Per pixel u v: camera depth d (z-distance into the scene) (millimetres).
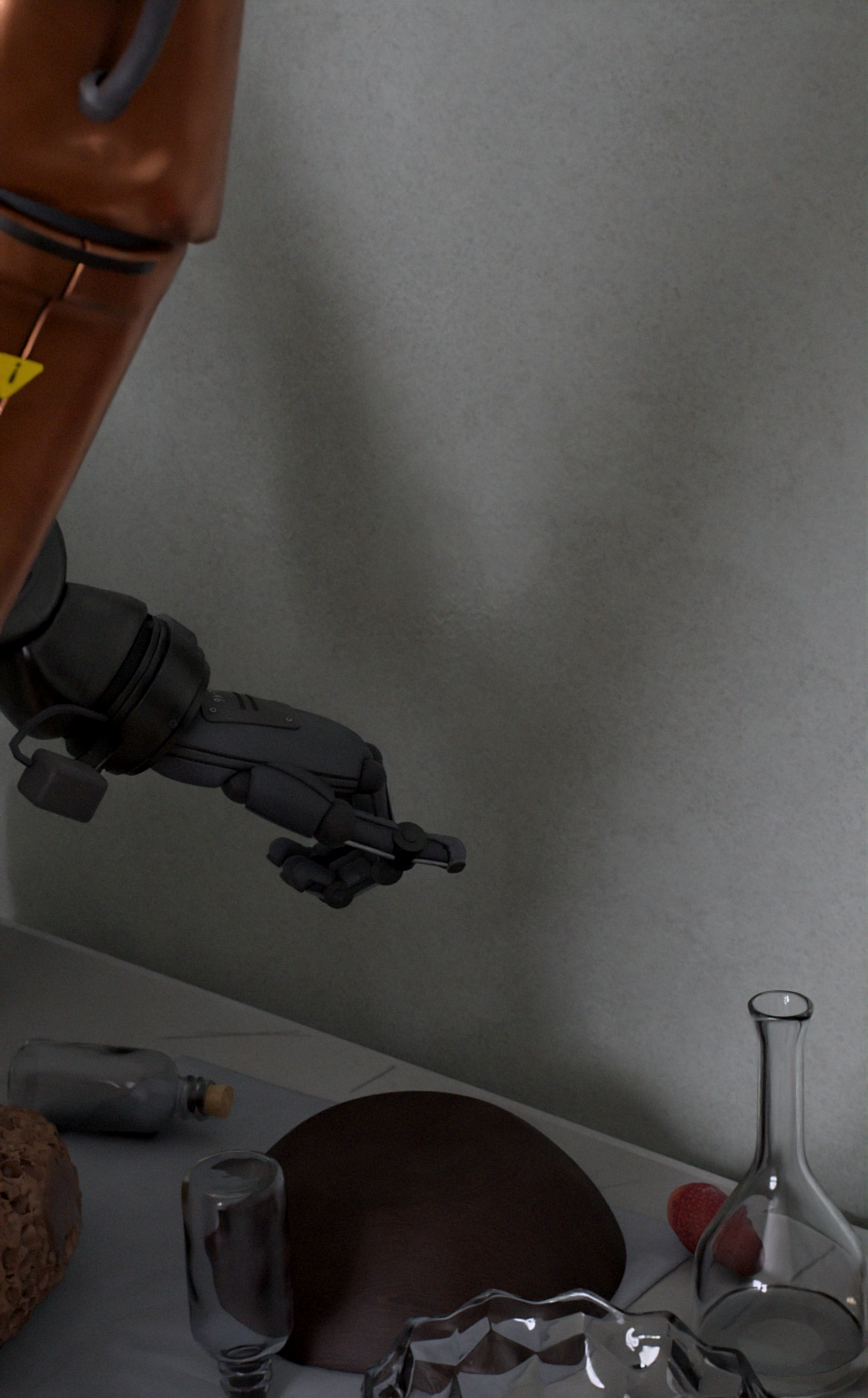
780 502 1116
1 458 617
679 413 1137
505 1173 1119
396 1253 1086
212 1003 1399
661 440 1147
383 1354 1076
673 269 1119
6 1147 1115
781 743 1150
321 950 1375
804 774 1147
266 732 1060
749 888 1183
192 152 588
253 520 1320
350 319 1242
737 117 1079
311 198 1237
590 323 1154
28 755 1486
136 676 1032
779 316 1092
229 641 1356
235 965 1422
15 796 1504
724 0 1069
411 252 1208
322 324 1255
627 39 1103
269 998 1412
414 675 1279
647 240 1123
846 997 1165
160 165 584
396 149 1197
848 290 1068
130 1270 1159
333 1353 1081
